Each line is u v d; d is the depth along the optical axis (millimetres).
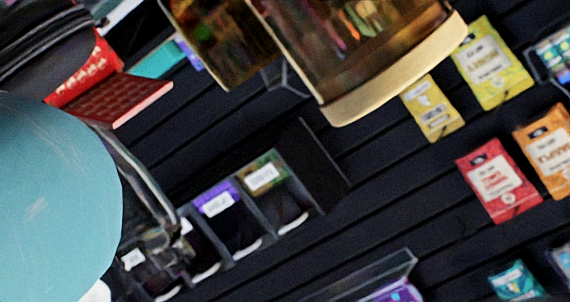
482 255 2289
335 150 2313
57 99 535
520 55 2033
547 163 2031
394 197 2310
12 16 419
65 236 118
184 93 2406
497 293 2256
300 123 2297
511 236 2236
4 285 110
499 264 2282
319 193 2236
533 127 2001
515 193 2138
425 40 462
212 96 2378
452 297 2376
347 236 2413
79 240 121
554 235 2193
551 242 2204
